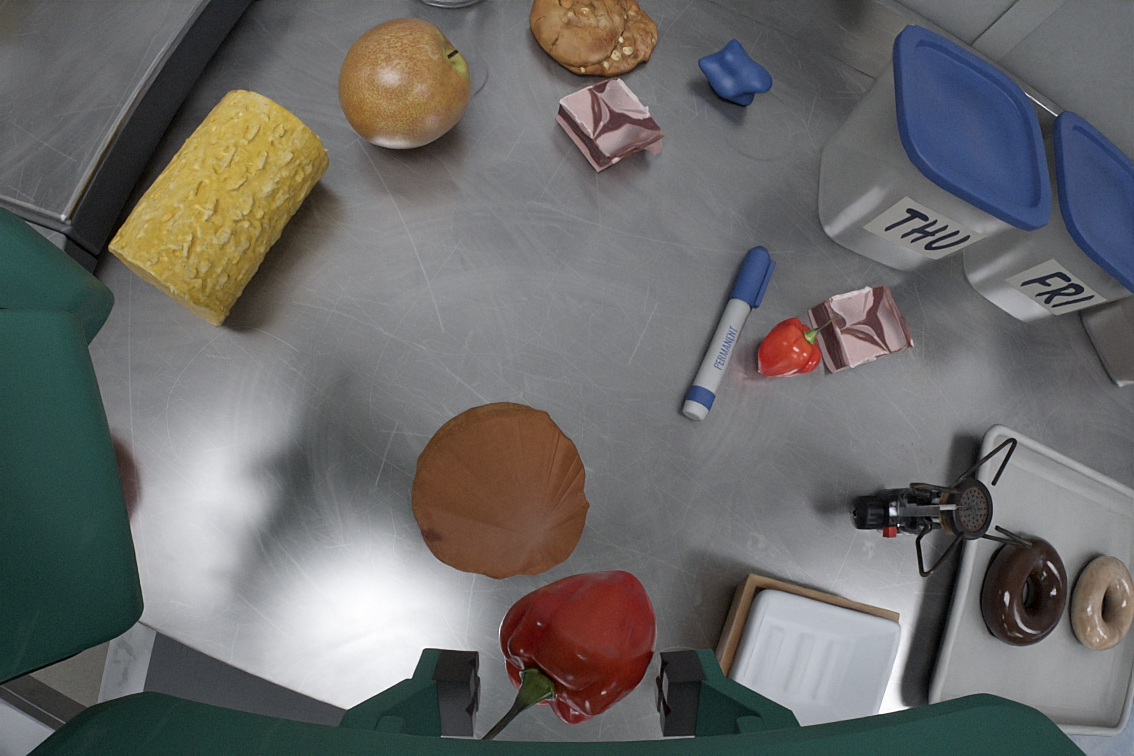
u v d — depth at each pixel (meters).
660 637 0.351
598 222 0.410
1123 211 0.355
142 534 0.311
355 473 0.345
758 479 0.386
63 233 0.299
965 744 0.084
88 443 0.087
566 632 0.130
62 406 0.084
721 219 0.428
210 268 0.295
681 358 0.397
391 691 0.122
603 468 0.371
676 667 0.137
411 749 0.093
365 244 0.379
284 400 0.348
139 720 0.086
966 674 0.373
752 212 0.434
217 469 0.330
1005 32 0.402
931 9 0.419
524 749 0.095
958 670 0.373
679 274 0.411
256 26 0.407
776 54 0.482
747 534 0.376
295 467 0.339
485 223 0.397
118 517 0.090
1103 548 0.423
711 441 0.387
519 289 0.389
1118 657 0.398
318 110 0.397
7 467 0.074
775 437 0.395
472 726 0.131
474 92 0.420
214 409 0.338
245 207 0.304
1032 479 0.423
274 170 0.313
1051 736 0.080
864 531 0.390
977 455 0.421
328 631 0.320
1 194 0.280
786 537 0.379
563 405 0.376
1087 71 0.394
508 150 0.413
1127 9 0.322
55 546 0.078
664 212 0.421
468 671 0.134
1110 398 0.468
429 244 0.387
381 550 0.337
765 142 0.454
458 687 0.130
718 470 0.383
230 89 0.390
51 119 0.297
